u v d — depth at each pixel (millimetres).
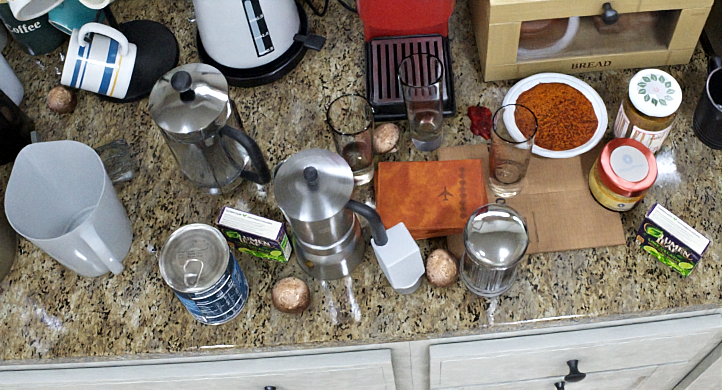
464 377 1108
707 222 1018
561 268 1005
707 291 973
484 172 1074
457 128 1116
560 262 1009
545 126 1052
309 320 997
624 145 1009
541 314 978
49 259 1064
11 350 1003
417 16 927
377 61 1127
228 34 1097
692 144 1076
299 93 1164
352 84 1165
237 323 1002
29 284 1048
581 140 1043
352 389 1125
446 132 1114
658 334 1011
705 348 1166
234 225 987
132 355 1000
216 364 1038
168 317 1012
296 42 1180
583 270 1001
